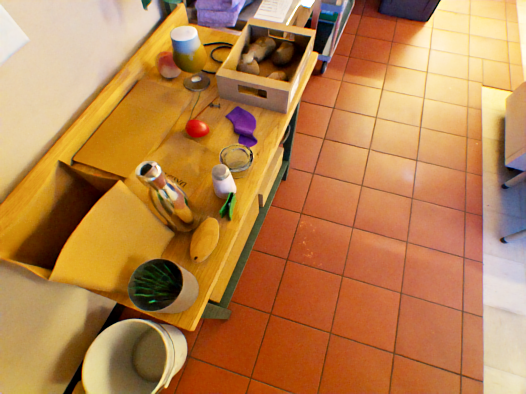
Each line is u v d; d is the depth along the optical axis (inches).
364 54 88.75
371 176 68.87
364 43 91.12
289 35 47.65
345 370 50.67
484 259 60.17
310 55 36.87
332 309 55.27
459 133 74.85
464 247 61.00
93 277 17.19
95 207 15.67
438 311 55.15
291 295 56.42
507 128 71.57
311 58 37.24
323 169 69.73
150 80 35.32
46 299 35.46
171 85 34.95
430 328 53.79
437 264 59.29
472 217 64.09
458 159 71.15
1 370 32.61
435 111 78.27
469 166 70.22
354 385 49.66
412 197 66.40
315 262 59.39
